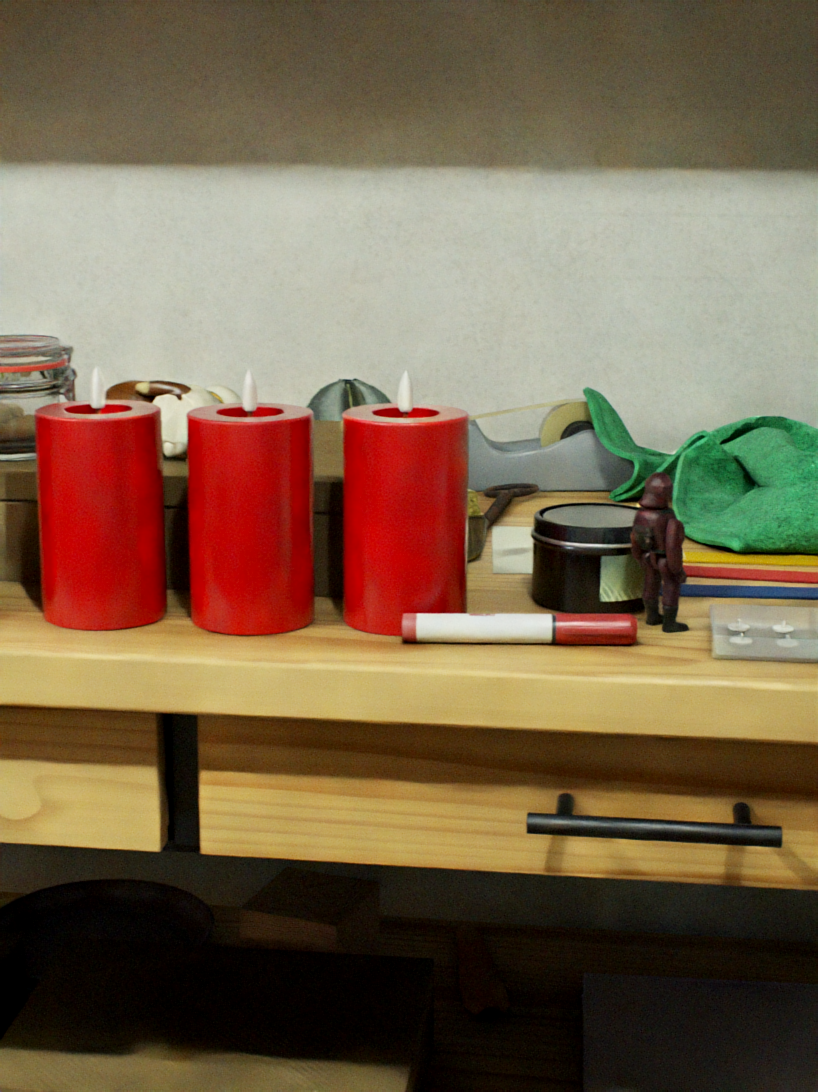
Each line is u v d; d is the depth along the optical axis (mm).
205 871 1736
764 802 1013
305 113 1557
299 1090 1223
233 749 1049
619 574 1085
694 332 1555
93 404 1056
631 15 1502
